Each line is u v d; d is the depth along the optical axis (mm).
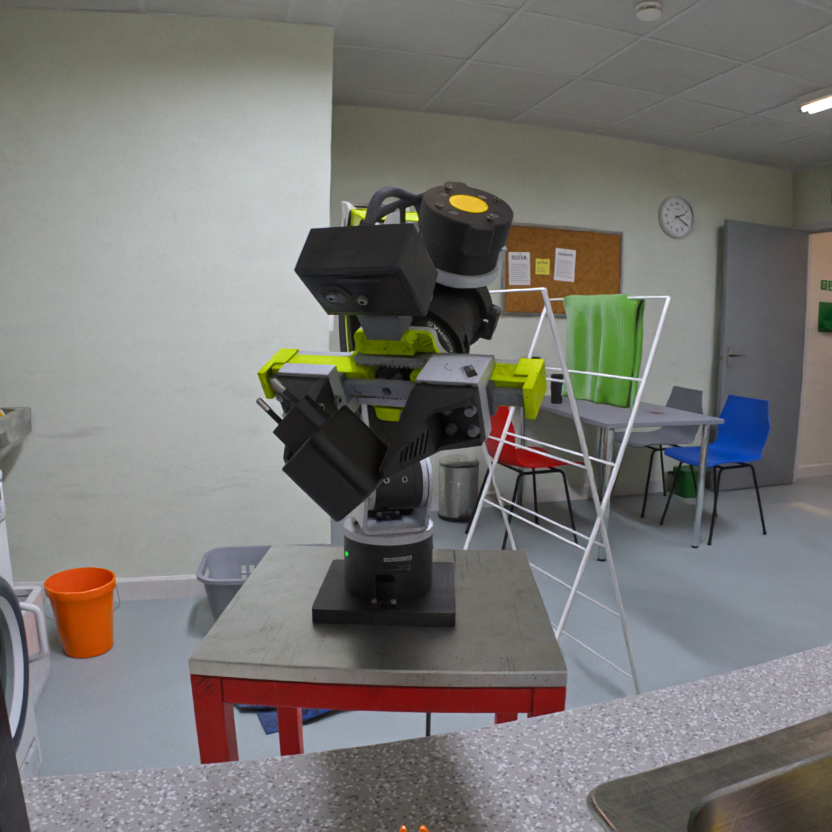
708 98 3362
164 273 2617
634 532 3839
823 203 4537
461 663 567
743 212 4693
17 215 2407
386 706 560
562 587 3026
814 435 5219
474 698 557
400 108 3834
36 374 2519
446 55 2992
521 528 3925
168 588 2785
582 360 2157
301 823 361
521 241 4193
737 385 4682
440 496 4090
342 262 353
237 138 2619
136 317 2609
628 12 2431
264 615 653
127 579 2731
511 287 4217
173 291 2639
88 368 2580
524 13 2498
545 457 3752
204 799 376
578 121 3982
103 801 364
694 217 4514
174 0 2337
